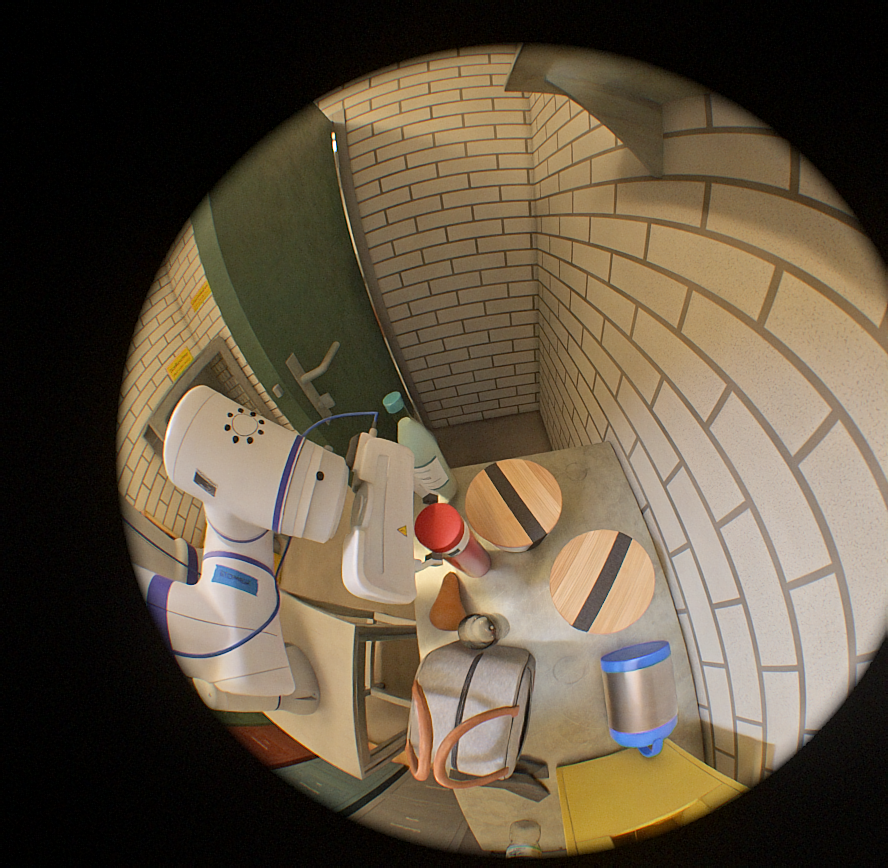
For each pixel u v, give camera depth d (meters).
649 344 0.383
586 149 0.254
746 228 0.108
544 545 0.480
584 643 0.353
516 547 0.428
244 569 0.109
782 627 0.125
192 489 0.065
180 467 0.052
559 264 0.695
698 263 0.204
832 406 0.092
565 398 1.024
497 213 0.724
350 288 0.640
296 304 0.315
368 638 0.374
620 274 0.393
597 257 0.451
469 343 1.243
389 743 0.254
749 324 0.170
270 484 0.123
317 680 0.241
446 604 0.361
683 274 0.240
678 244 0.220
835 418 0.090
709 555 0.295
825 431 0.104
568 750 0.206
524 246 0.873
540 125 0.322
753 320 0.162
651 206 0.222
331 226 0.419
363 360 0.731
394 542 0.226
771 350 0.152
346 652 0.305
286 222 0.194
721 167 0.075
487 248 0.855
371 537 0.209
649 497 0.484
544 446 1.548
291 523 0.141
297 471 0.146
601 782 0.108
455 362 1.318
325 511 0.164
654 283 0.309
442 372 1.351
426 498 0.316
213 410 0.083
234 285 0.122
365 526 0.207
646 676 0.221
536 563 0.458
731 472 0.249
